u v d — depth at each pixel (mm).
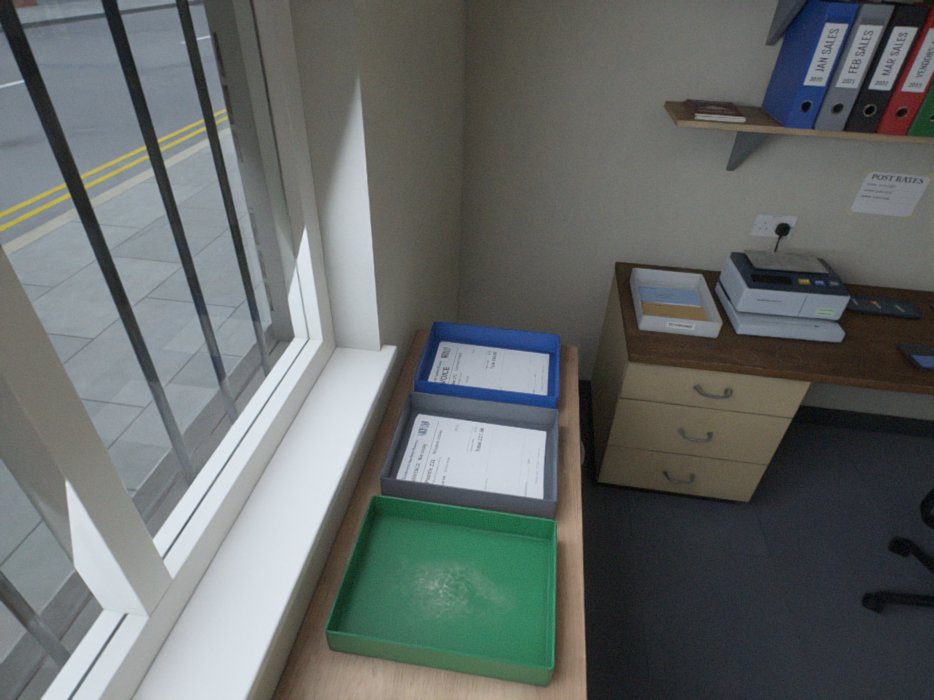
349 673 827
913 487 2306
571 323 2482
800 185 1998
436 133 1540
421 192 1431
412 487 1059
